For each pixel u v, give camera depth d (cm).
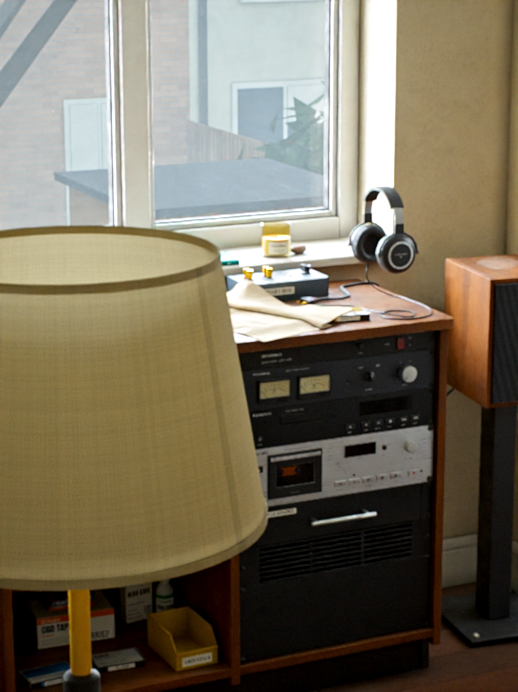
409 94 427.8
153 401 142.1
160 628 390.3
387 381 388.5
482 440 431.5
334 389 383.3
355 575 396.5
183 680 382.4
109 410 140.6
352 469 389.9
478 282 410.9
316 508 388.1
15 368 140.0
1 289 139.7
